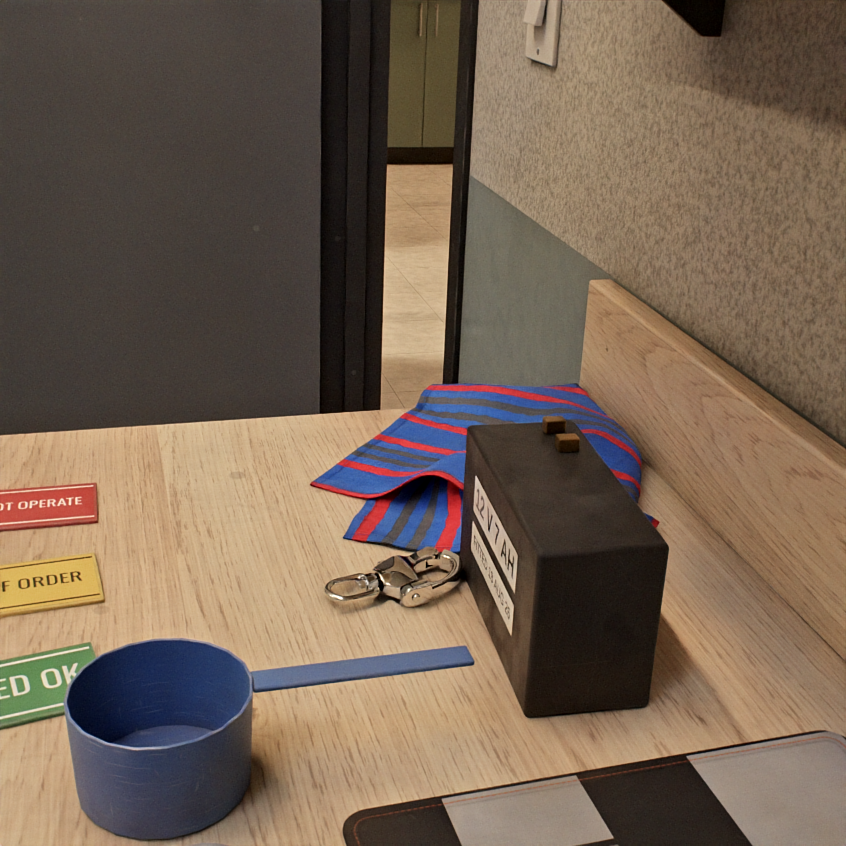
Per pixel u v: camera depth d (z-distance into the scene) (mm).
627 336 882
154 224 2095
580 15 980
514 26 1133
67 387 2174
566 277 1048
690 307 831
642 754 566
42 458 833
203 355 2210
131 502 778
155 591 680
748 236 750
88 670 529
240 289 2177
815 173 676
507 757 559
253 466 835
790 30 690
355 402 2361
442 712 589
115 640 634
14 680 594
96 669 534
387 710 588
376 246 2261
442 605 679
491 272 1248
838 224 658
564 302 1056
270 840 504
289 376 2266
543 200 1090
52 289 2098
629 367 882
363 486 810
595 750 567
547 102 1064
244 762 517
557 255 1065
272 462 843
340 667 536
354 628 654
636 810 529
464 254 1336
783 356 721
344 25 2087
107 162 2035
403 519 769
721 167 777
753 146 737
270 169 2104
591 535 567
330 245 2236
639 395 869
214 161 2076
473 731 576
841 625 643
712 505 773
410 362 3597
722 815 528
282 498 793
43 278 2087
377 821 515
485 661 630
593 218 983
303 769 546
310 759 552
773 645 656
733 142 760
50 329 2125
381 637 647
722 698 609
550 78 1053
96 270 2103
